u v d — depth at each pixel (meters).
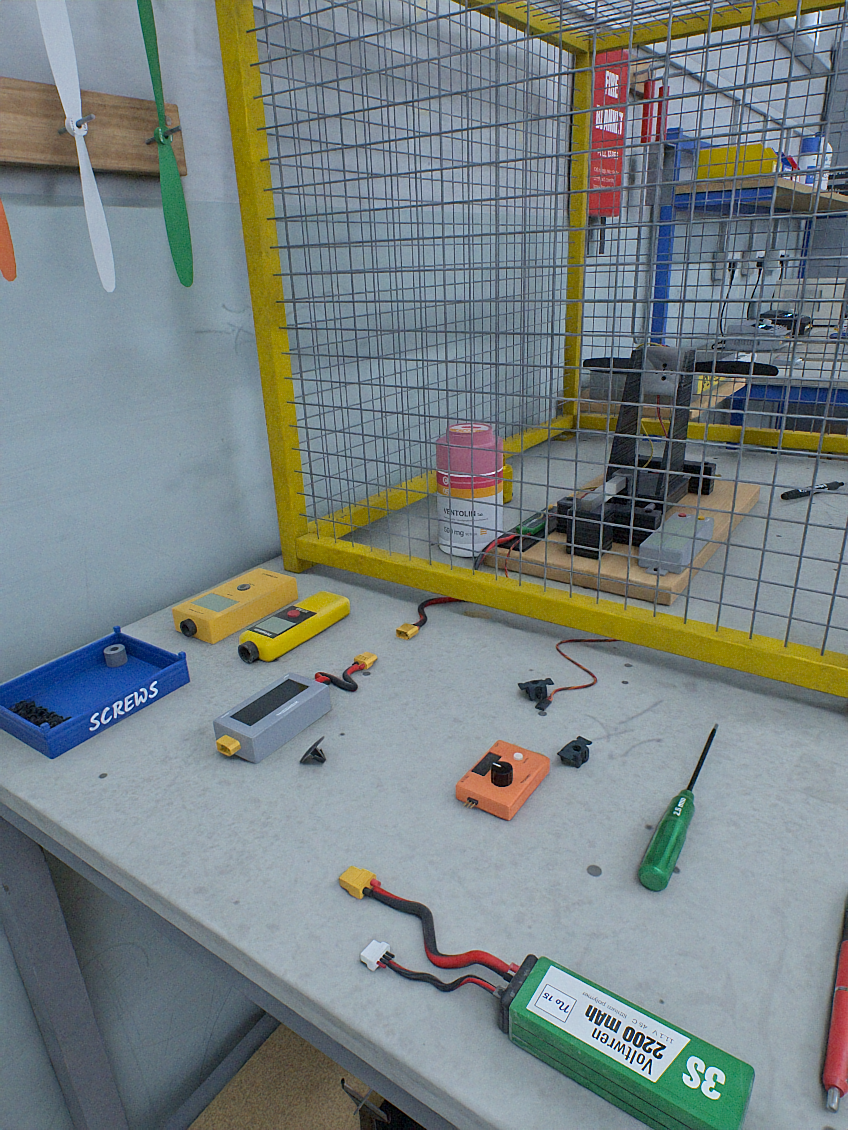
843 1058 0.319
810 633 0.685
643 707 0.585
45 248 0.640
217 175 0.767
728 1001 0.355
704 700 0.591
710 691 0.602
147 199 0.708
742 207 2.233
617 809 0.480
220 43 0.671
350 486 1.043
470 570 0.740
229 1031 1.055
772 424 3.632
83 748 0.564
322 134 0.874
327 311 0.938
